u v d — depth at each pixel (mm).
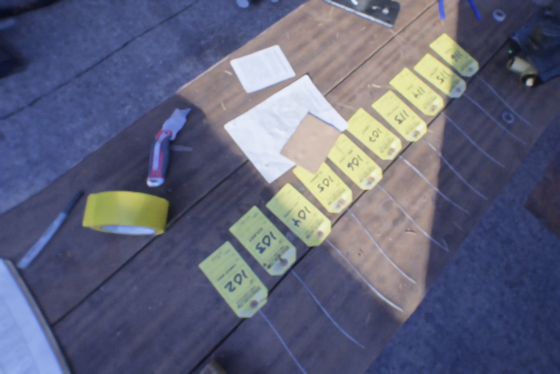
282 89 695
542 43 632
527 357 1355
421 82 747
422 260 604
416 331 1338
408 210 635
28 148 1393
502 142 719
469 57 792
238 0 1763
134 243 551
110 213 462
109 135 1462
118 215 462
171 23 1717
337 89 713
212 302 535
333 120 683
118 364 486
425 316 1364
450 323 1366
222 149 630
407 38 788
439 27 816
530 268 1495
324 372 520
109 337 497
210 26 1741
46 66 1540
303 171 634
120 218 461
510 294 1441
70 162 1396
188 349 506
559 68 679
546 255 1528
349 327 549
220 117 653
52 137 1423
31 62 1537
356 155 661
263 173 622
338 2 788
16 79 1497
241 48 719
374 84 730
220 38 1723
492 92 765
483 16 853
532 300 1443
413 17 816
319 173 637
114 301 515
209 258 557
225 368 504
